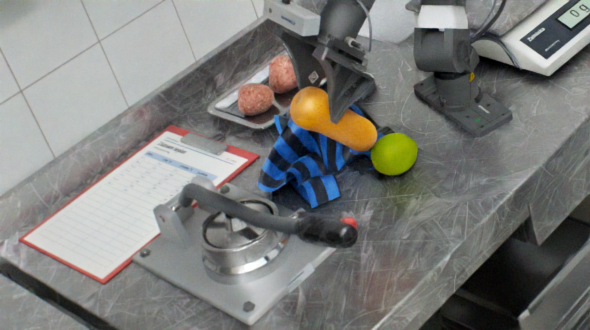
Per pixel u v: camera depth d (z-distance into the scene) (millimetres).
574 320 2177
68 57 1826
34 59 1781
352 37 1490
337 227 1371
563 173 1737
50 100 1817
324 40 1445
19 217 1781
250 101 1887
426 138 1753
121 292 1598
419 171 1685
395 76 1927
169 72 1982
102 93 1888
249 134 1874
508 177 1626
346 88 1492
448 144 1727
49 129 1827
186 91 1976
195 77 1984
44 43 1789
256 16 2106
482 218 1562
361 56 1500
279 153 1707
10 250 1744
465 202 1600
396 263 1522
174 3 1961
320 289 1512
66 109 1843
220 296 1526
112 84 1899
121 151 1899
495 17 1742
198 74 1988
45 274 1673
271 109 1917
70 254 1695
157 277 1609
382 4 2150
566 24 1855
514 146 1686
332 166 1728
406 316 1470
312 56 1536
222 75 2029
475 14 1877
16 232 1781
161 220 1622
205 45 2029
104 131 1867
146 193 1787
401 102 1855
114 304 1579
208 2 2015
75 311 1626
